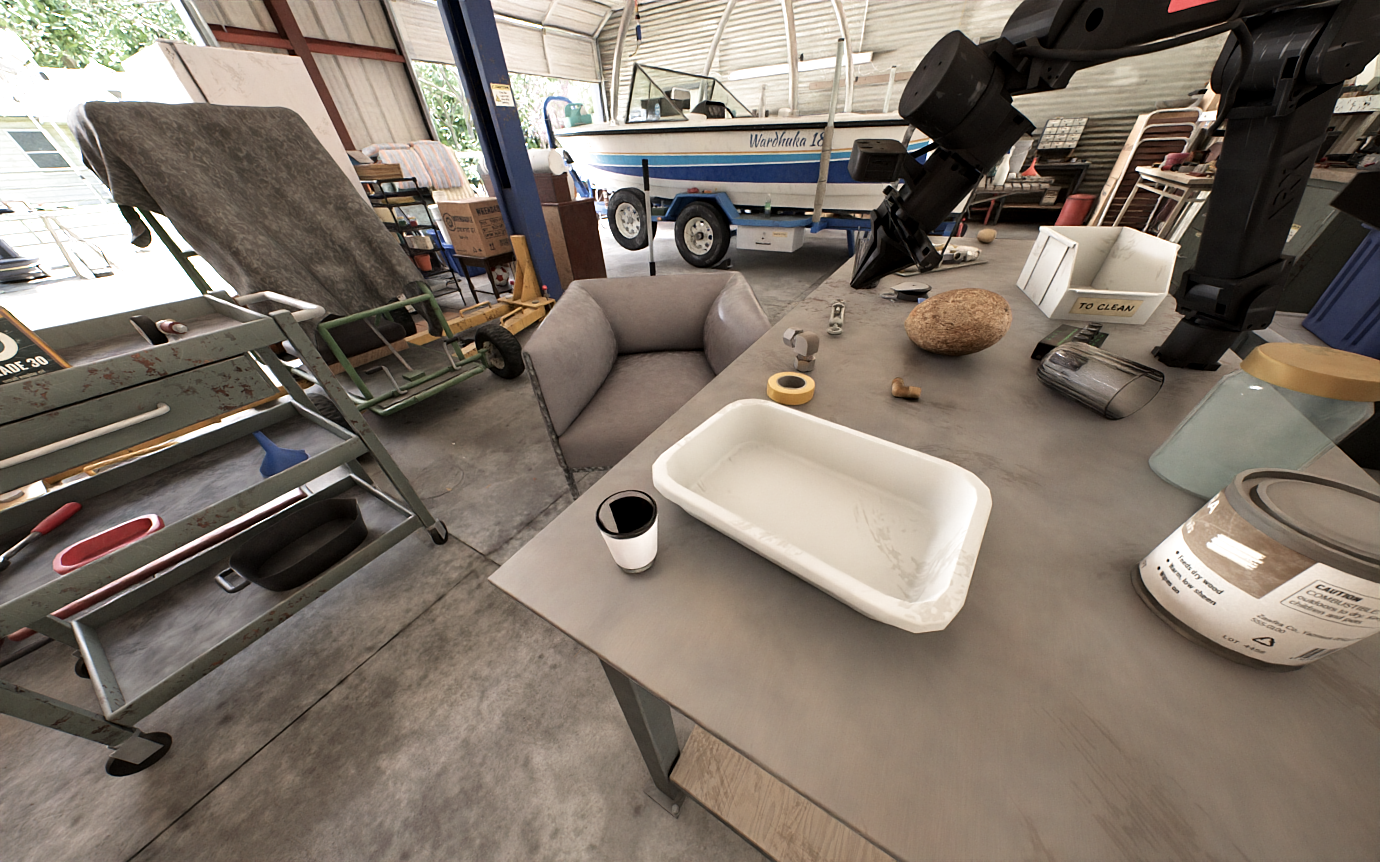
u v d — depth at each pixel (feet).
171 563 4.217
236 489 3.275
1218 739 0.731
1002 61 1.134
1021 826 0.650
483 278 14.913
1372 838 0.623
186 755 3.081
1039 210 19.498
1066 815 0.658
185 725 3.248
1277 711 0.762
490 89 8.240
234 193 5.456
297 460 3.461
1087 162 16.882
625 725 3.125
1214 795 0.670
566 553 1.130
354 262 6.234
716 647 0.901
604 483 1.363
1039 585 0.993
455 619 3.902
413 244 11.185
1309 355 1.024
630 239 15.639
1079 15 1.002
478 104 8.731
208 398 2.737
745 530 0.966
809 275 13.441
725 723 0.782
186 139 5.166
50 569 2.680
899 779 0.703
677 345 5.066
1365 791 0.667
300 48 15.043
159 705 2.969
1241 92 1.286
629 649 0.906
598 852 2.564
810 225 13.293
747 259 15.682
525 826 2.677
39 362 2.264
